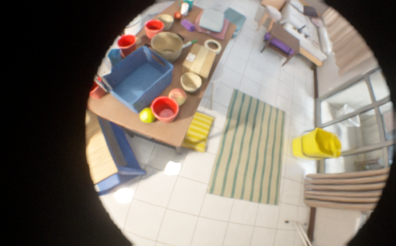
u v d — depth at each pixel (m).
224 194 1.330
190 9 0.893
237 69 1.895
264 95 1.951
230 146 1.508
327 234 1.349
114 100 0.558
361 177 1.231
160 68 0.660
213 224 1.212
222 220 1.254
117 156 0.872
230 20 1.853
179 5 0.891
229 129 1.562
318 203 1.456
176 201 1.152
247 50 2.106
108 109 0.538
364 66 1.636
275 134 1.814
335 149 1.540
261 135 1.719
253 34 2.314
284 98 2.105
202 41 0.864
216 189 1.314
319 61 2.486
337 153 1.633
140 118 0.588
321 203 1.419
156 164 1.176
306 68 2.672
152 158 1.176
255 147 1.632
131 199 1.012
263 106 1.872
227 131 1.544
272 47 2.157
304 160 1.894
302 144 1.684
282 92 2.128
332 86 2.136
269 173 1.604
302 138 1.717
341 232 1.215
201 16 0.847
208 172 1.339
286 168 1.728
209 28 0.877
